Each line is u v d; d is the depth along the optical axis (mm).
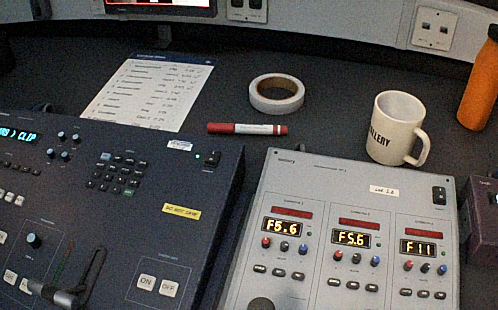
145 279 422
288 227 469
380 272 425
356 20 733
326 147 646
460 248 496
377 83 787
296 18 761
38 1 824
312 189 504
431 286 409
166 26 896
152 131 578
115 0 734
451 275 415
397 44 743
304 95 752
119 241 458
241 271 433
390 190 499
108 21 938
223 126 659
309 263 437
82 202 496
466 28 676
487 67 590
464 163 618
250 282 424
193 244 456
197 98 745
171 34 910
